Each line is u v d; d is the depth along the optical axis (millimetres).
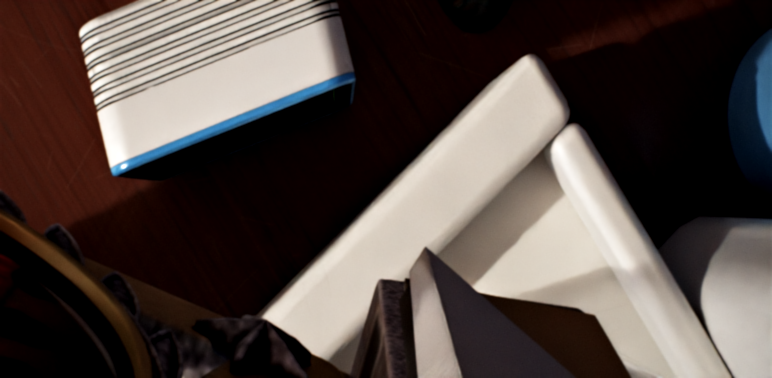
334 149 394
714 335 311
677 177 397
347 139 394
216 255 392
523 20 396
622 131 396
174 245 392
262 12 307
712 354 313
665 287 312
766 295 268
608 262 328
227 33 306
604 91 396
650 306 313
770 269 274
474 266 332
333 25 309
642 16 397
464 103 395
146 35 305
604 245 319
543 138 312
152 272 391
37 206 390
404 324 80
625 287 325
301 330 309
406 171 324
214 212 392
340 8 394
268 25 307
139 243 391
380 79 394
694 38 397
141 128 305
